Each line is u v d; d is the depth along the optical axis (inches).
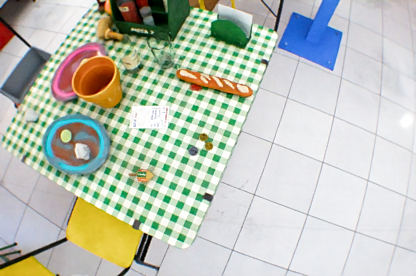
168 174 26.27
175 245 24.11
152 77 29.85
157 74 29.96
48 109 29.21
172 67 30.19
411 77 62.38
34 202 54.48
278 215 52.50
